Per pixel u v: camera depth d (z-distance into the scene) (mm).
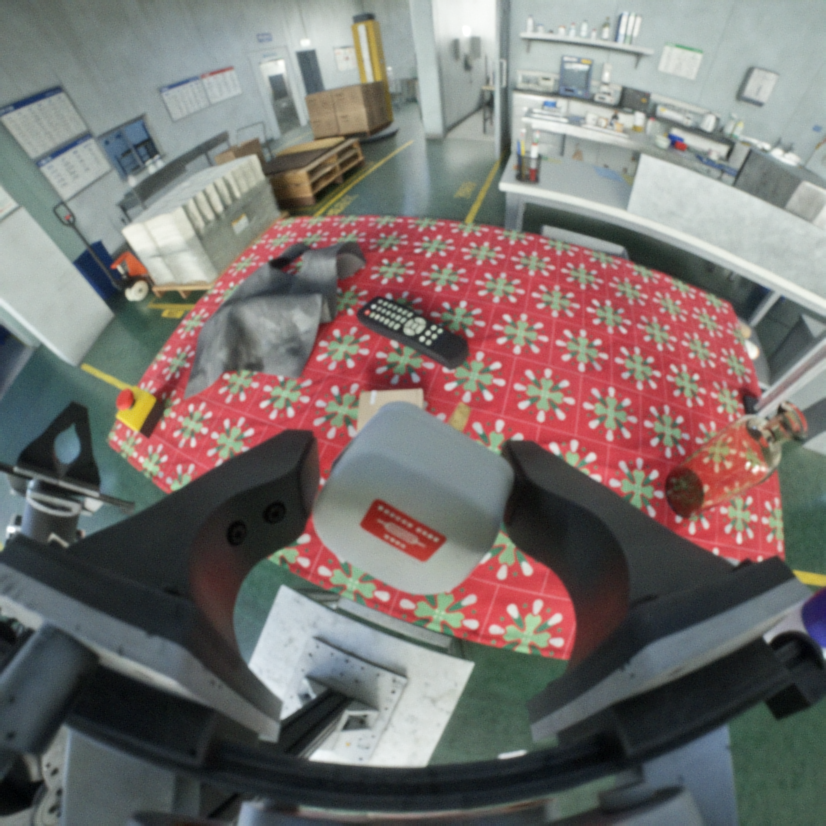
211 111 3599
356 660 551
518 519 81
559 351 465
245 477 68
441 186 2500
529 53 2069
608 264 568
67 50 1345
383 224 694
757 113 1464
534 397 431
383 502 73
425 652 560
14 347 2892
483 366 464
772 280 594
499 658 888
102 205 2760
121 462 1421
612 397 418
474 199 2312
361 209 2379
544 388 437
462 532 71
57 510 168
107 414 1629
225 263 2008
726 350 438
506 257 588
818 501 854
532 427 411
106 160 2480
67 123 1780
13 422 1856
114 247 3250
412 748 444
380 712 487
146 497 1299
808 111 1167
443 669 537
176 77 2671
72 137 1915
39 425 1735
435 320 516
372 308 513
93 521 1245
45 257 1414
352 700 498
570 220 2091
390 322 491
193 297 2089
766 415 340
